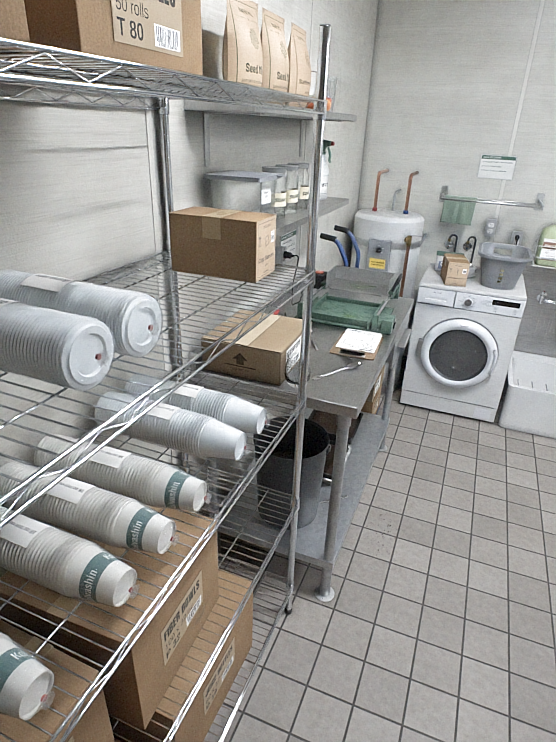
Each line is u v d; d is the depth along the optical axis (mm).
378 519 2338
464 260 2895
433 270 3212
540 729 1523
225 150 1622
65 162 1023
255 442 1960
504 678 1667
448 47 2909
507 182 3079
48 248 1027
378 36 3019
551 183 2993
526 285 3277
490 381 3026
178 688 1158
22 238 963
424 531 2277
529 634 1819
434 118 3086
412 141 3186
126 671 908
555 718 1554
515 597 1965
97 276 1159
